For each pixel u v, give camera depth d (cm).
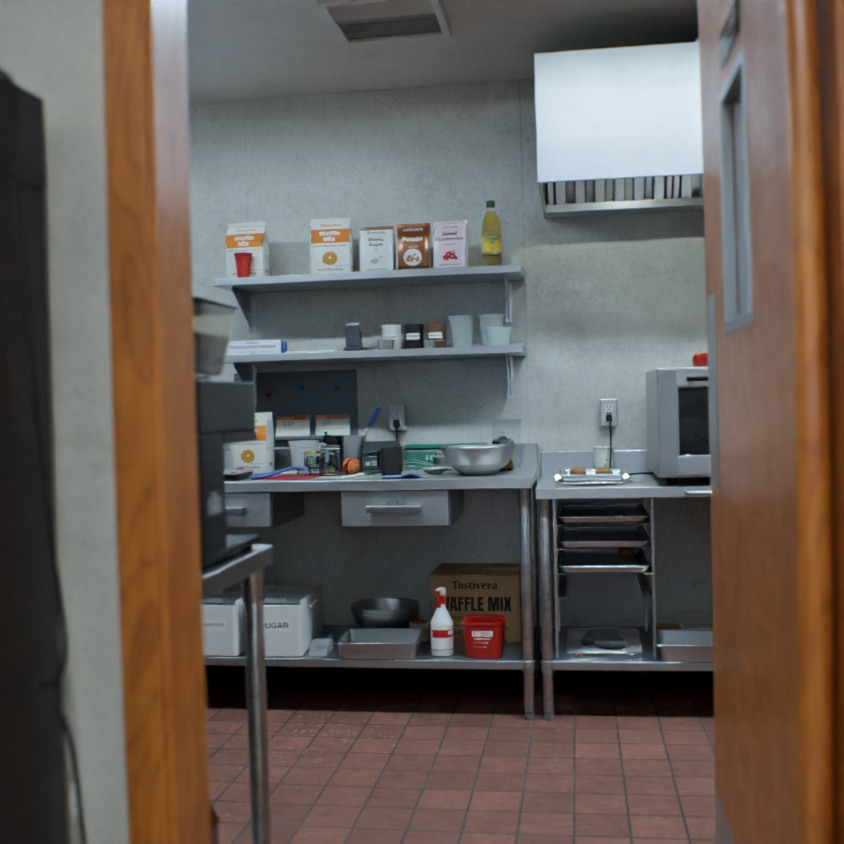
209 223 451.4
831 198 129.8
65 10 139.7
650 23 367.6
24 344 129.9
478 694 406.3
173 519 141.3
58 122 140.1
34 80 140.6
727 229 186.7
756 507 161.4
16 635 126.3
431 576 408.2
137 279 137.3
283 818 286.6
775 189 139.8
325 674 443.2
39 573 132.2
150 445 137.6
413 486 370.9
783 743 142.7
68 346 140.6
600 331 426.4
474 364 434.8
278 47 383.1
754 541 164.2
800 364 130.1
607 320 425.9
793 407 132.2
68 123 139.9
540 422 431.0
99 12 138.9
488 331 433.6
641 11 355.9
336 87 433.7
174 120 144.7
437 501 370.9
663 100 350.7
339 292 443.1
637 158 352.4
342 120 441.3
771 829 152.5
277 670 450.6
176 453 142.9
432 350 407.1
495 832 273.5
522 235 430.5
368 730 364.3
